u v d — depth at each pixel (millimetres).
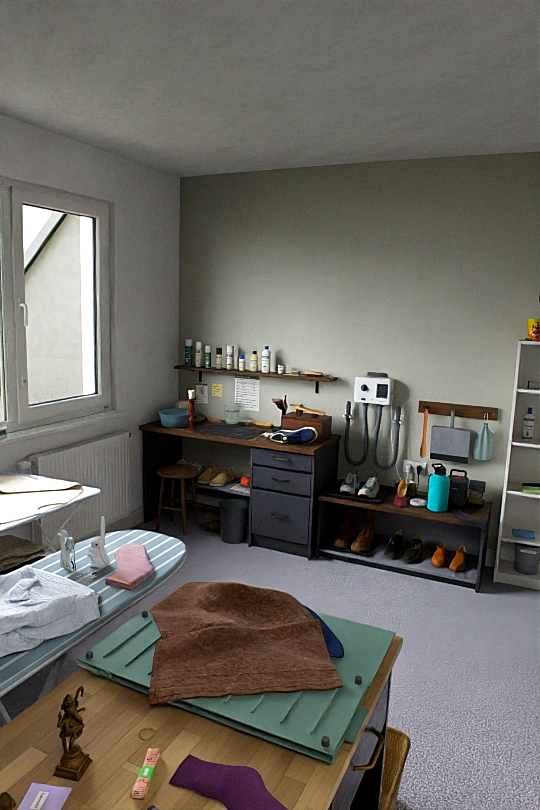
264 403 4313
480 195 3470
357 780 1167
